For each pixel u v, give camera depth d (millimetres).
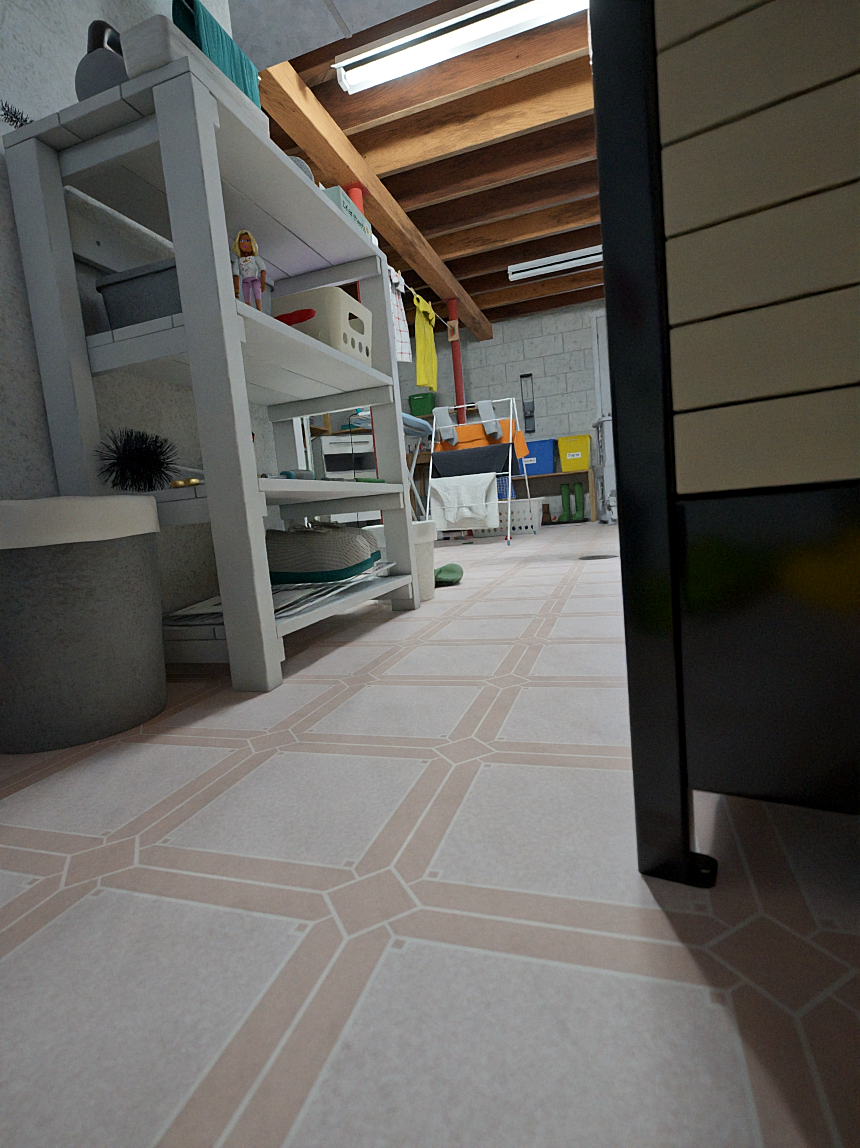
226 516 808
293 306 1133
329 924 338
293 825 453
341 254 1287
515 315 5744
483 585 1738
